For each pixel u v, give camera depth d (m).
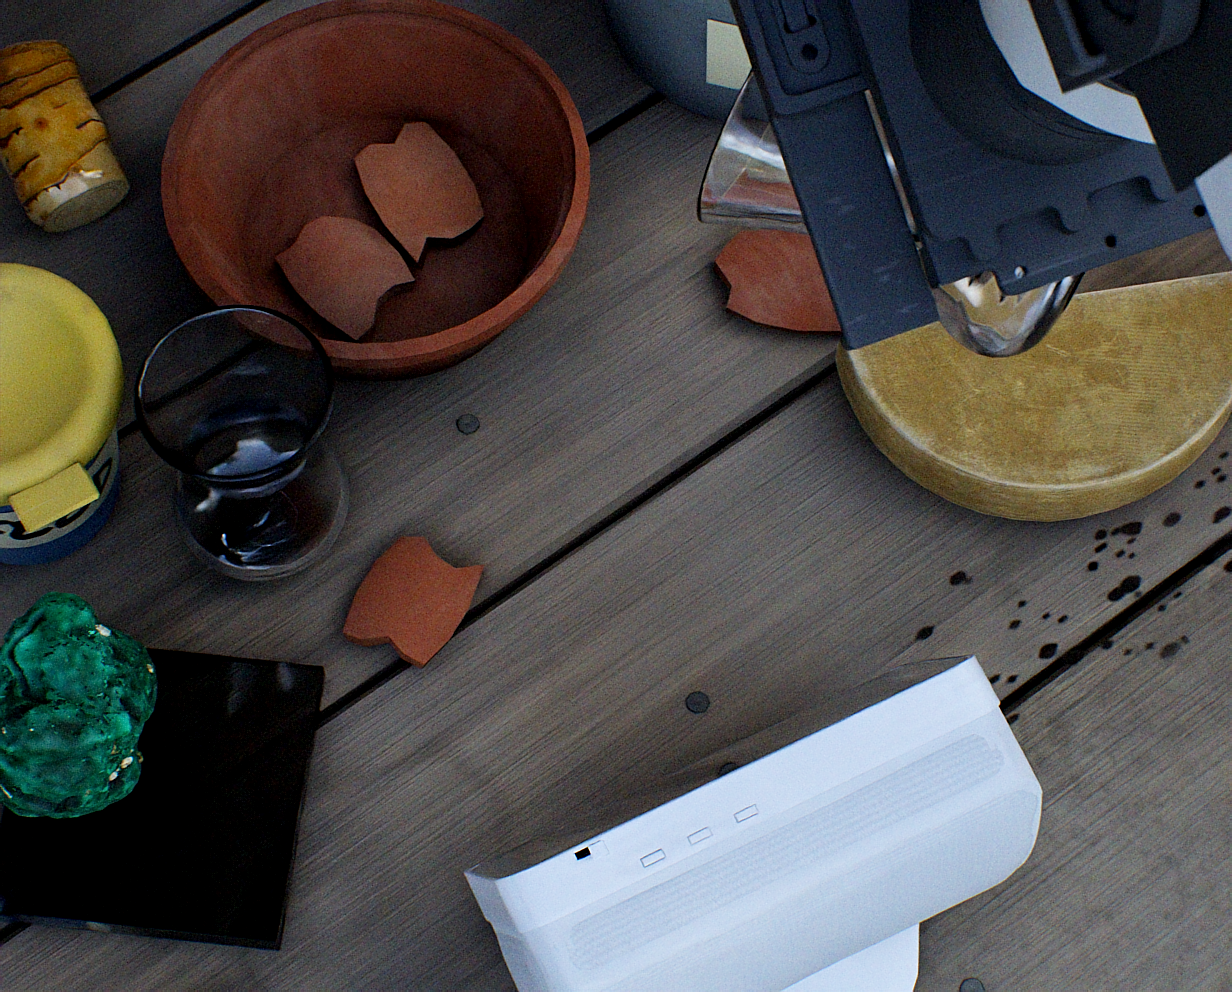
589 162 0.927
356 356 0.893
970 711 0.773
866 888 0.768
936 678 0.774
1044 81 0.492
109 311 0.955
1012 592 0.915
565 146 0.934
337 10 0.952
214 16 1.010
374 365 0.897
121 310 0.956
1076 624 0.910
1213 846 0.878
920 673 0.802
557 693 0.897
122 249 0.966
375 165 0.967
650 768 0.887
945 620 0.910
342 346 0.893
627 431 0.939
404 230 0.957
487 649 0.903
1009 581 0.917
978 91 0.542
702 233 0.973
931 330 0.924
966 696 0.774
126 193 0.963
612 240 0.971
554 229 0.927
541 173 0.955
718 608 0.911
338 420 0.939
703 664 0.902
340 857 0.872
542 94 0.943
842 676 0.901
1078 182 0.580
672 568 0.917
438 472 0.931
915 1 0.571
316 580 0.913
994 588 0.916
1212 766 0.890
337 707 0.903
